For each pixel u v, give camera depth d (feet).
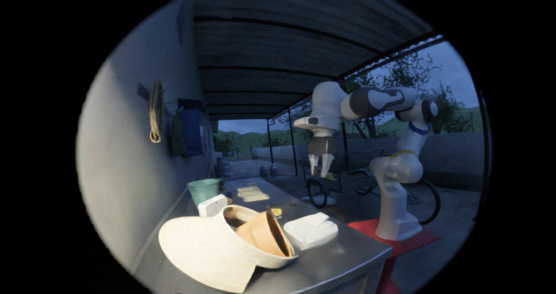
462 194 6.228
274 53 7.818
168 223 1.144
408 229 1.920
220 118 23.488
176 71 2.967
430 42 5.020
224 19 4.377
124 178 0.989
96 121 0.661
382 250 1.114
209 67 8.069
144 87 1.410
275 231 1.426
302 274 0.998
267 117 25.944
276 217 2.137
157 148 1.885
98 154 0.684
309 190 9.460
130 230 0.864
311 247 1.360
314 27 5.518
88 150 0.580
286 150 31.217
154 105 1.399
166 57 2.116
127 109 1.099
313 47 7.322
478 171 5.732
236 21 4.611
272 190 3.585
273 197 3.066
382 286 1.997
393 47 6.234
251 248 0.930
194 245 0.930
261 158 49.454
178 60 3.035
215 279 0.794
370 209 7.551
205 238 0.985
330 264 1.076
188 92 4.786
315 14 4.736
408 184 10.308
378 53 7.059
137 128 1.321
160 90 1.582
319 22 5.234
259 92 13.316
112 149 0.862
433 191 4.425
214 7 3.770
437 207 4.231
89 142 0.592
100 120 0.707
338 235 1.507
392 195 1.961
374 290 1.157
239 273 0.867
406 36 5.273
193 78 6.002
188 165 3.962
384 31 5.345
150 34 1.253
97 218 0.540
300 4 4.067
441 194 7.177
